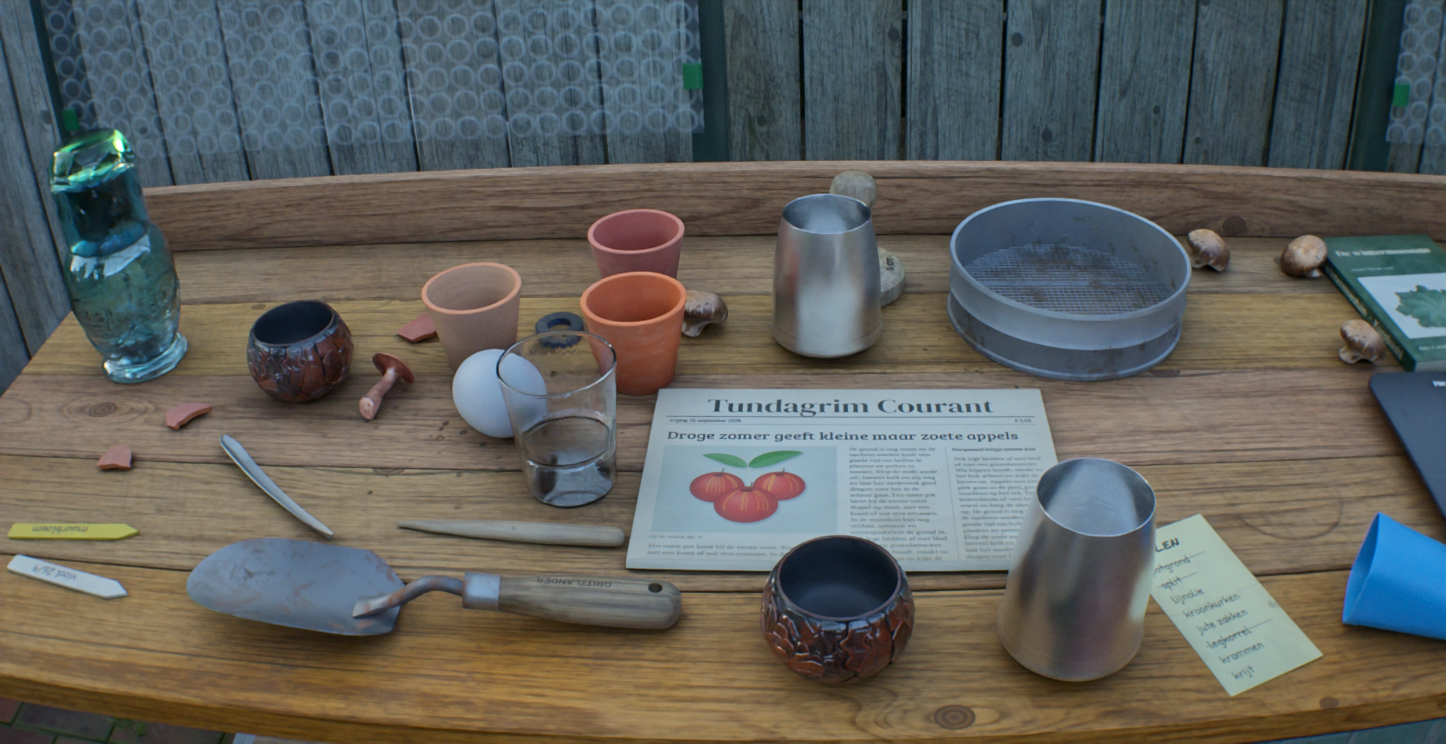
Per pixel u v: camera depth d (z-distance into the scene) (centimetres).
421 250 117.9
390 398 96.7
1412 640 67.0
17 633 74.0
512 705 69.3
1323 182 108.6
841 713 67.6
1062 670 66.2
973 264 107.2
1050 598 64.5
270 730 70.0
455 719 68.4
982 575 76.4
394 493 86.5
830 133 183.5
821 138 184.0
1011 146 182.4
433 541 82.0
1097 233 107.6
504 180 115.1
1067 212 107.7
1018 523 79.3
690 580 77.8
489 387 87.7
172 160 192.3
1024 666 67.7
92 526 83.5
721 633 73.7
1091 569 62.7
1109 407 90.7
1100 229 107.2
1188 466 84.0
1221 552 76.0
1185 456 85.0
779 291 96.0
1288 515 78.5
